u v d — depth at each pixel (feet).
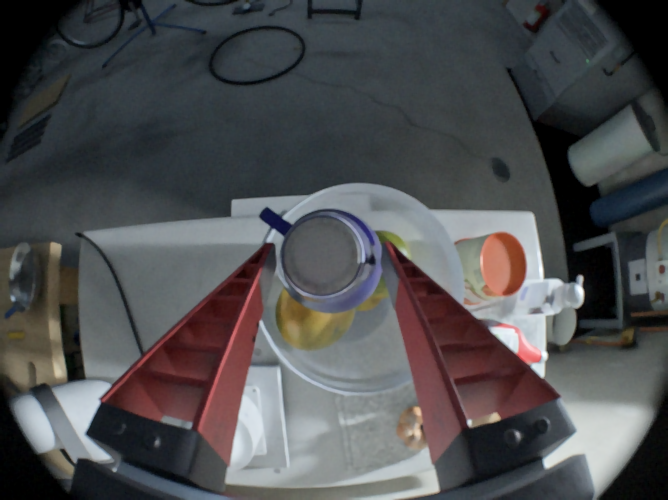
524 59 4.835
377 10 5.562
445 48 5.437
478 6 6.289
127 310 1.288
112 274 1.312
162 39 4.983
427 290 0.361
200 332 0.277
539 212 4.769
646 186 2.975
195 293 1.367
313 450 1.259
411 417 1.237
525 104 5.353
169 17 5.196
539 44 4.071
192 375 0.250
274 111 4.676
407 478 1.626
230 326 0.266
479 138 4.937
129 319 1.279
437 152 4.769
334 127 4.692
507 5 6.414
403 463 1.270
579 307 4.488
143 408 0.197
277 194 4.393
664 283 2.105
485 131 4.993
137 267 1.359
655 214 3.198
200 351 0.231
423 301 0.315
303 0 5.476
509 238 1.155
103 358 1.230
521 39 6.131
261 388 1.257
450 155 4.784
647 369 1.582
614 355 2.577
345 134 4.680
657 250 2.429
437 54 5.348
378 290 0.976
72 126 4.365
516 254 1.144
